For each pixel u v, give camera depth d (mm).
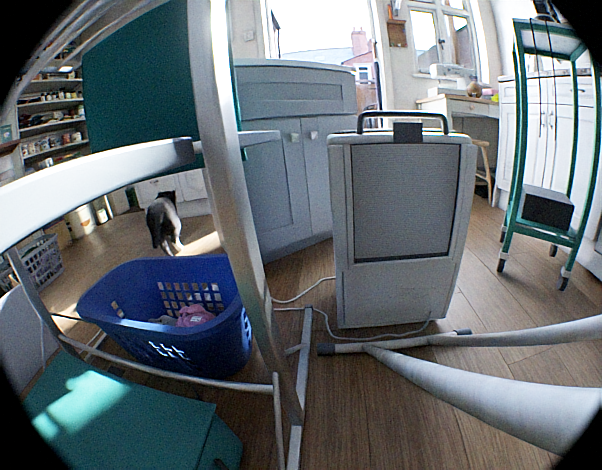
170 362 476
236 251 199
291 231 917
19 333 351
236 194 180
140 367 351
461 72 1270
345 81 835
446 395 98
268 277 913
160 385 472
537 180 896
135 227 1747
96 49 346
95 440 180
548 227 579
